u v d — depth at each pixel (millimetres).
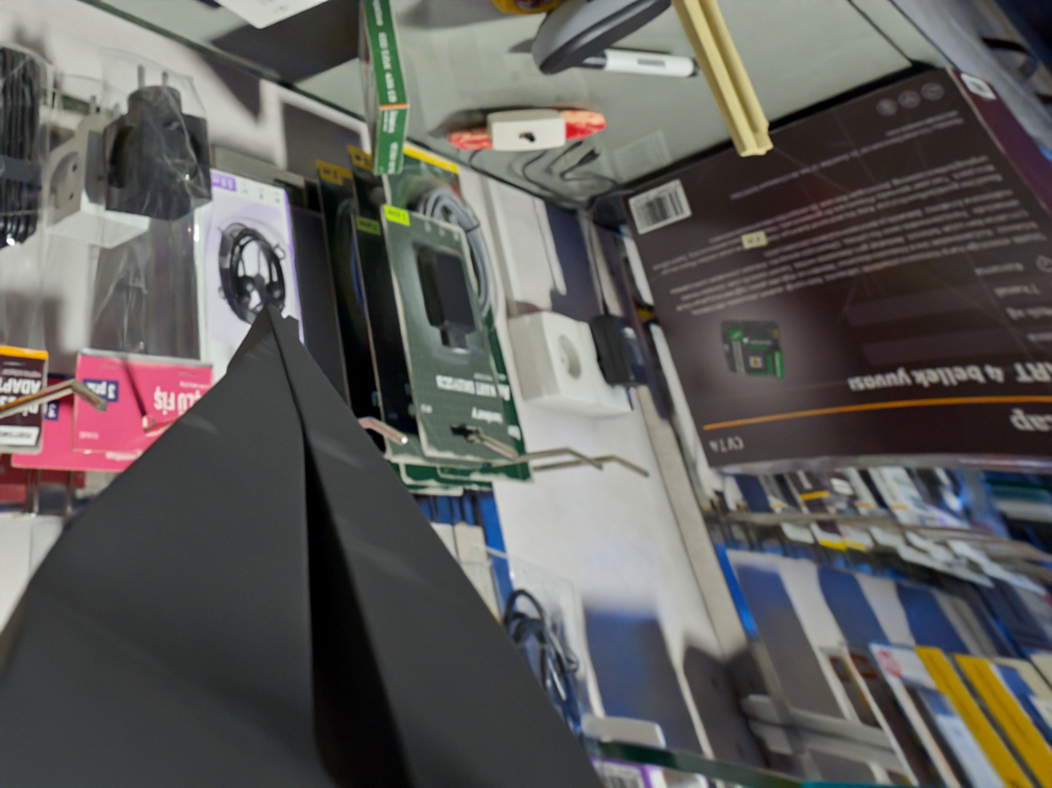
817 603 1199
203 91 781
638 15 643
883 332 824
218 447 77
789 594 1159
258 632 61
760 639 999
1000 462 782
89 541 60
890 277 828
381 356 590
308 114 877
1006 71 1389
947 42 956
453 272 620
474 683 68
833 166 882
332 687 68
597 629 861
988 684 1102
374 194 779
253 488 75
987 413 769
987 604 1501
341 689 67
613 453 1015
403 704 62
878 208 846
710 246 959
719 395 919
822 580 1240
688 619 977
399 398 583
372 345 589
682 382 952
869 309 835
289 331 106
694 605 997
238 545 67
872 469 1104
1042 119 1344
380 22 655
